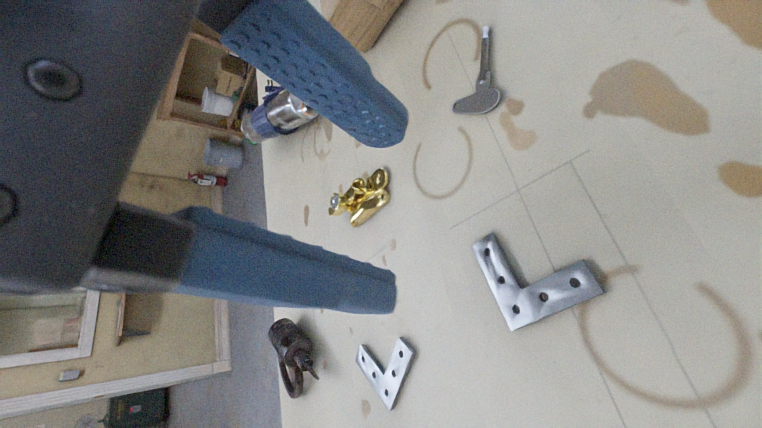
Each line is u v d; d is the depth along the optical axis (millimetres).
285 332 402
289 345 381
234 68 3002
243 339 3089
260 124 489
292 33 76
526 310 201
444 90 281
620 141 177
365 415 313
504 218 225
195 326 3302
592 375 175
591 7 196
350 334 346
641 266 164
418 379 267
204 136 3718
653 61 170
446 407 243
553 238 198
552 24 214
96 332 2850
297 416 413
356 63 92
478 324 231
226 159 3639
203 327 3337
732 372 137
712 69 152
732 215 142
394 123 105
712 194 147
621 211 173
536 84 218
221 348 3299
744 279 137
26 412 2394
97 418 5241
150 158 3751
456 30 278
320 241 418
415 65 314
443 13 293
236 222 57
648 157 167
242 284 55
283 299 61
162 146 3665
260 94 685
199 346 3223
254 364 2809
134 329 3011
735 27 147
